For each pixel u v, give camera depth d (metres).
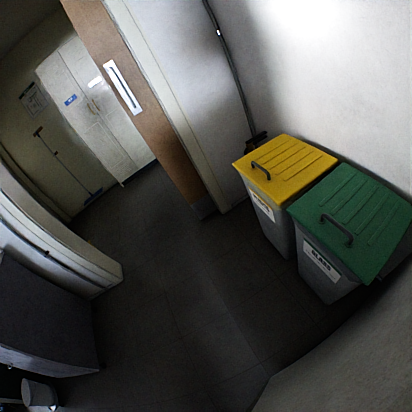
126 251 1.502
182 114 0.837
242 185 1.314
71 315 0.886
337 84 0.416
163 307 1.039
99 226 1.960
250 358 0.692
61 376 0.654
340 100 0.446
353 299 0.678
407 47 0.137
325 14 0.258
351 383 0.112
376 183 0.436
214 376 0.674
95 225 2.016
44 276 0.933
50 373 0.568
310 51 0.409
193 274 1.132
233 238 1.205
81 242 1.083
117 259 1.477
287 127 0.789
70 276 1.050
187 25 0.591
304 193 0.573
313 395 0.154
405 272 0.317
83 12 0.367
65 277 1.032
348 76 0.361
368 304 0.465
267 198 0.618
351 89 0.383
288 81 0.589
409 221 0.318
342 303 0.693
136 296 1.158
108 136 1.884
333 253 0.389
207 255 1.191
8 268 0.589
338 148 0.583
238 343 0.764
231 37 0.648
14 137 1.399
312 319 0.710
